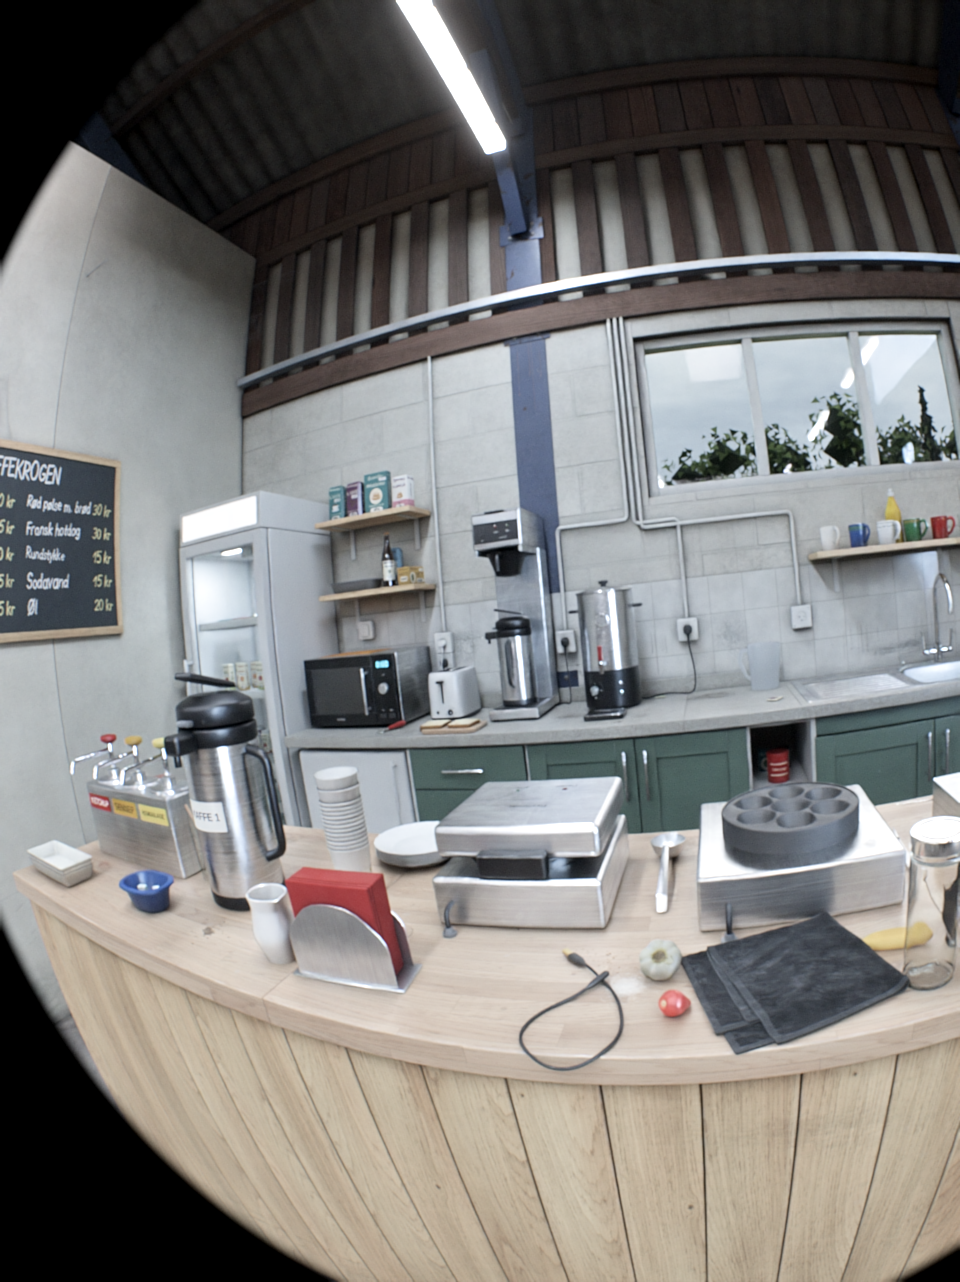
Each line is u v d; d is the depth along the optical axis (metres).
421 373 2.969
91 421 1.937
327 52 2.363
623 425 2.812
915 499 2.644
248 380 3.059
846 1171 0.500
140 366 2.243
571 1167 0.547
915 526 2.482
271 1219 0.646
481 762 2.311
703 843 0.866
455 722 2.396
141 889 0.755
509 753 2.295
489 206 2.921
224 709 0.832
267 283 3.157
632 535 2.830
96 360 1.925
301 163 3.051
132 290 2.100
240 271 2.999
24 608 1.535
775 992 0.572
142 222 2.065
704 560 2.786
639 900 0.871
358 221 3.033
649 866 0.993
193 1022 0.631
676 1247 0.529
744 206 2.780
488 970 0.694
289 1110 0.608
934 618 2.528
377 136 2.981
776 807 0.899
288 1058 0.601
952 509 2.617
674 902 0.851
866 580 2.676
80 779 1.755
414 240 2.983
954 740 2.068
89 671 1.910
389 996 0.623
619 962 0.700
